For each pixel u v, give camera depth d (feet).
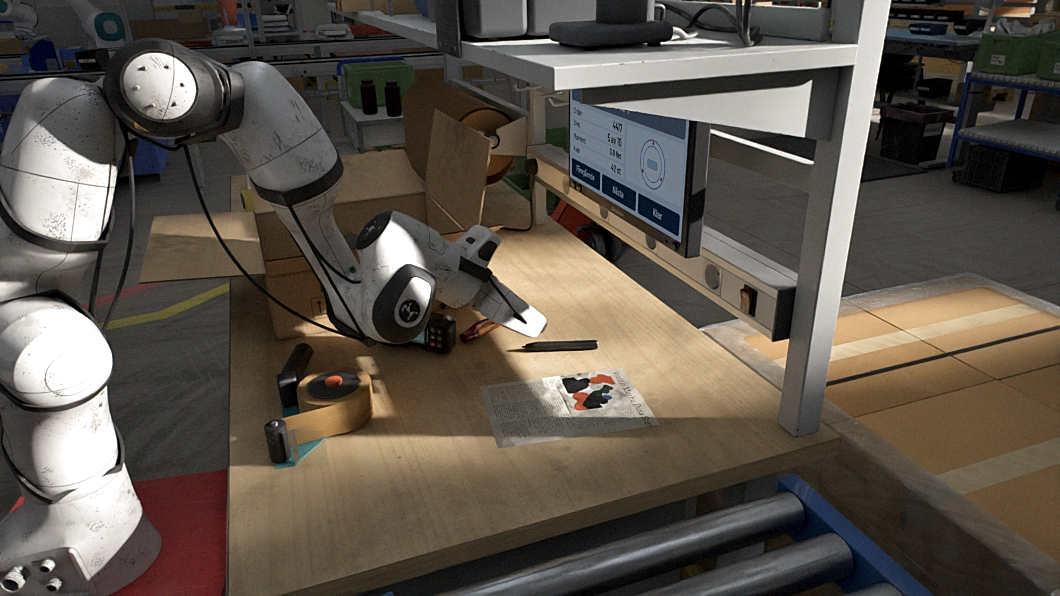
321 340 4.288
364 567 2.645
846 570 2.695
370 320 3.212
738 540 2.828
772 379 4.587
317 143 2.949
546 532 2.878
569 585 2.605
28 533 2.906
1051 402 4.287
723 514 2.870
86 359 2.545
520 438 3.343
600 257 5.408
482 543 2.781
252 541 2.781
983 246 13.497
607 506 2.944
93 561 2.956
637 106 2.456
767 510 2.895
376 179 5.673
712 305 11.445
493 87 33.206
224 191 18.173
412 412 3.564
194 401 9.220
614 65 2.294
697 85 2.507
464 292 3.477
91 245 2.668
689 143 3.050
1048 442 3.935
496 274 5.154
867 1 2.557
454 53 3.203
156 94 2.482
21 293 2.724
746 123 2.636
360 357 4.087
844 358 4.809
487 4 2.951
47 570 2.888
